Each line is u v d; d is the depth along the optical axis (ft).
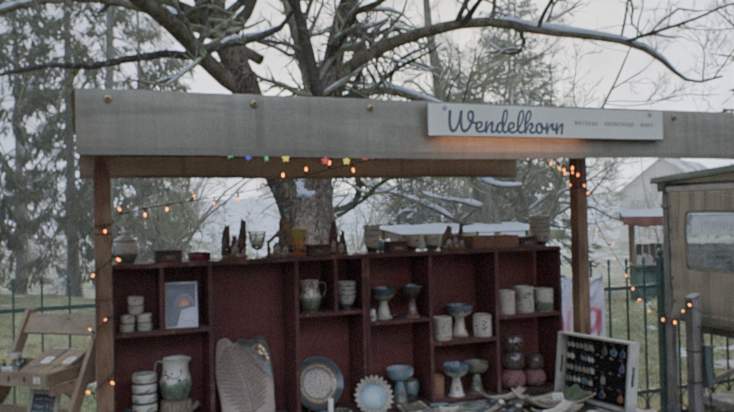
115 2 28.767
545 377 12.718
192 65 18.926
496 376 12.280
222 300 11.279
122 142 6.748
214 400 10.553
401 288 11.852
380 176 14.151
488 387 12.530
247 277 11.425
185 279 11.134
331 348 11.925
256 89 23.225
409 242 11.953
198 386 11.172
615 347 11.593
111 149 6.713
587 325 12.482
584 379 11.971
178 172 12.781
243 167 13.189
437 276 12.670
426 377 11.967
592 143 8.655
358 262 11.542
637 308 41.717
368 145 7.629
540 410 11.365
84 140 6.630
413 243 11.952
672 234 19.710
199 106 7.026
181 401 10.485
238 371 11.105
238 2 22.791
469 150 8.054
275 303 11.577
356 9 23.501
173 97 6.952
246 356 11.238
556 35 26.077
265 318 11.515
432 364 11.816
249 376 11.126
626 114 8.728
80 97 6.650
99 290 9.688
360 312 11.392
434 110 7.812
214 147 7.037
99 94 6.717
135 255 10.314
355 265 11.672
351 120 7.585
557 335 12.779
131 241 10.294
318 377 11.663
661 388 20.130
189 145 6.954
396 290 12.361
